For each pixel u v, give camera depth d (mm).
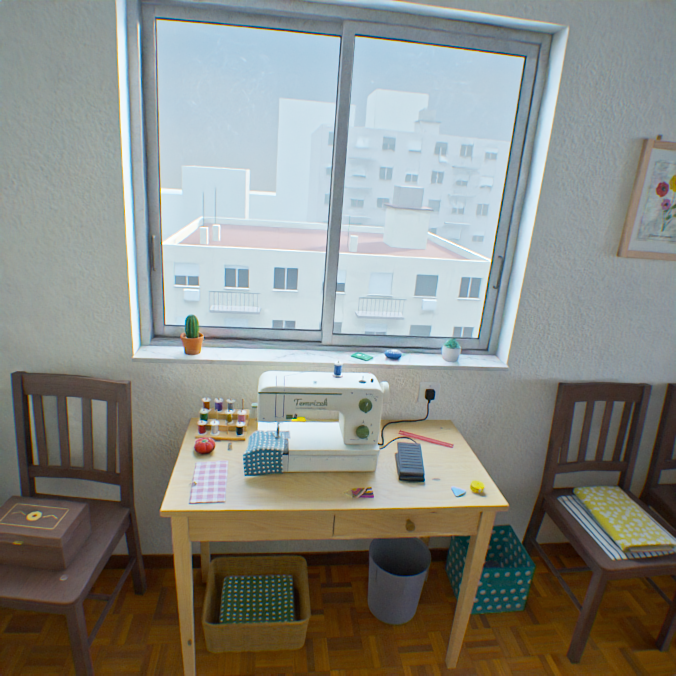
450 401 1917
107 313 1648
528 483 2099
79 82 1412
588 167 1672
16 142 1443
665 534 1692
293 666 1651
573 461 1984
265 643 1677
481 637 1810
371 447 1511
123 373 1725
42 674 1539
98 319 1651
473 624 1864
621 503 1845
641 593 2054
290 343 1887
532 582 2086
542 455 2058
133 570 1825
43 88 1405
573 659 1717
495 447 2015
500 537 2100
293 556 1937
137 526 1775
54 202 1513
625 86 1594
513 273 1855
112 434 1665
